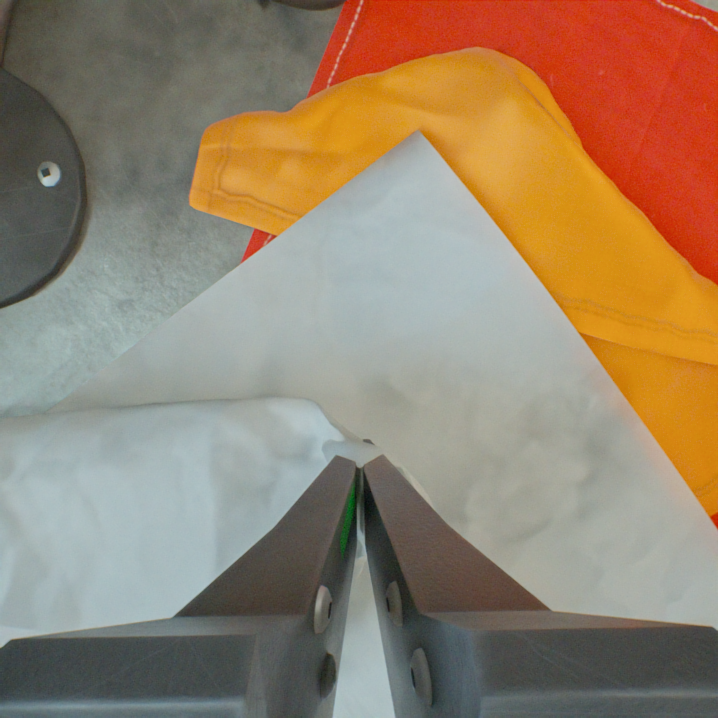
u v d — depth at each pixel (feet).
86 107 0.678
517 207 0.642
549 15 0.699
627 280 0.634
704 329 0.641
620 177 0.711
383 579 0.311
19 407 0.689
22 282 0.660
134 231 0.687
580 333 0.662
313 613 0.242
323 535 0.283
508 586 0.242
